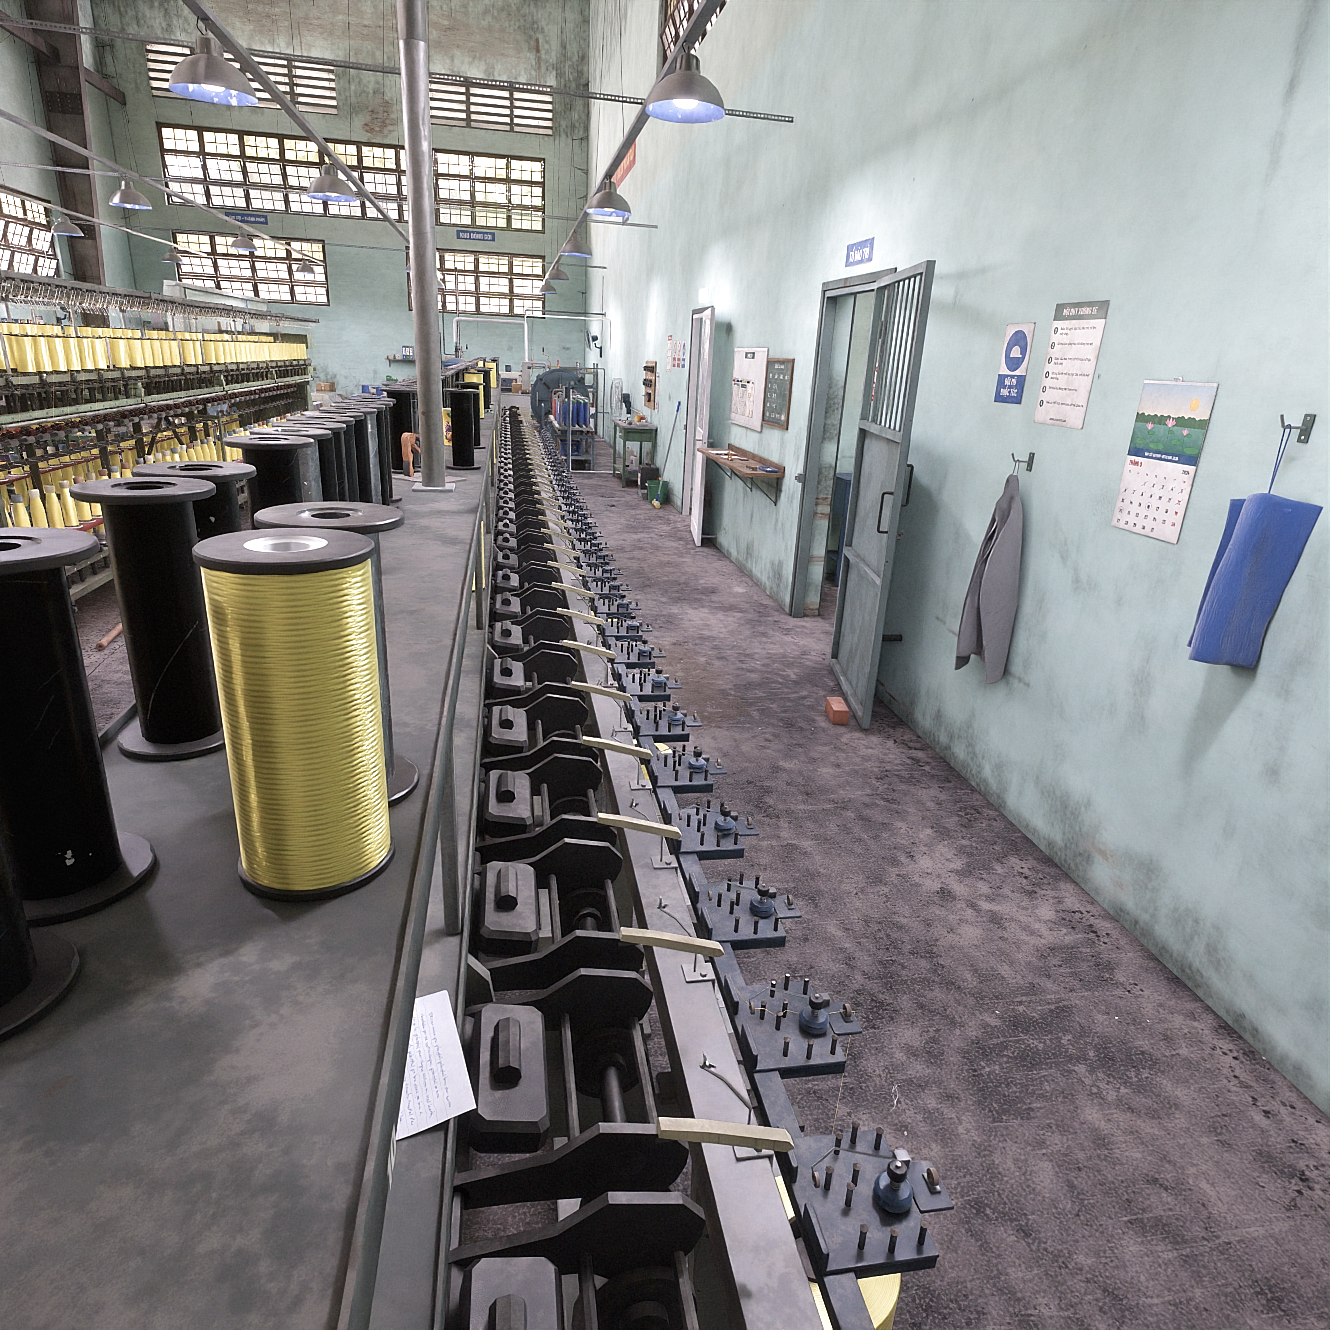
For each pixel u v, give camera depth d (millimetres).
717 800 3526
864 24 4773
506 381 20952
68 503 4944
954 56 3833
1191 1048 2344
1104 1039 2359
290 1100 328
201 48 4400
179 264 19670
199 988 382
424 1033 757
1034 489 3291
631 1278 679
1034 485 3290
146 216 19172
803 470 5812
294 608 394
